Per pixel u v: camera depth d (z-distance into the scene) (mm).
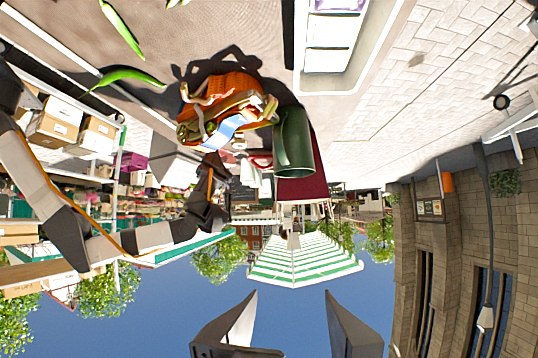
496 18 392
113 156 2583
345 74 286
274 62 271
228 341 86
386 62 997
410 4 135
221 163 465
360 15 168
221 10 167
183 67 259
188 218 366
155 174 1224
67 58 160
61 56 151
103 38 157
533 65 504
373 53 195
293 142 391
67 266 846
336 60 250
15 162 146
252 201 3019
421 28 659
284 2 161
